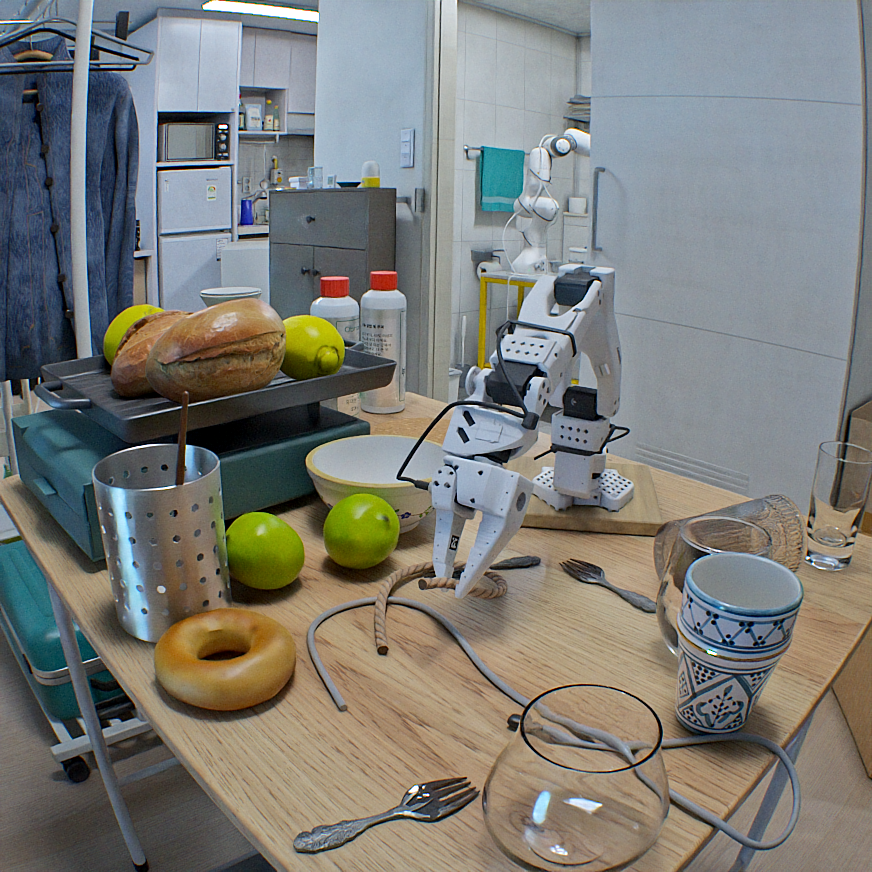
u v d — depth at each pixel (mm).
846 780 1212
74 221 1021
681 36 1898
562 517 748
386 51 2900
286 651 489
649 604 603
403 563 682
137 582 518
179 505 509
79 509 621
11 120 1191
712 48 1837
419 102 2824
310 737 445
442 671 521
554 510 760
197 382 675
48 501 713
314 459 753
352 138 3173
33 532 701
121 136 1363
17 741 1295
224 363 679
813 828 1103
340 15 3068
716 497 836
